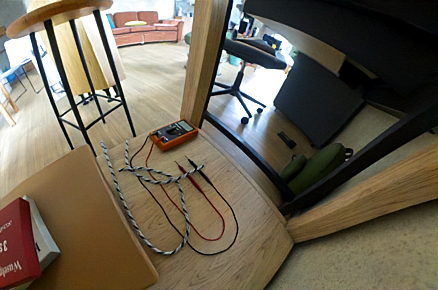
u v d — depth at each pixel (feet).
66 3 0.299
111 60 1.093
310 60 1.232
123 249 0.561
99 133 2.335
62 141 2.284
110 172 1.316
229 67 4.637
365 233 0.316
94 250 0.554
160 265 0.983
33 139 2.378
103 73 1.734
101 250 0.555
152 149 1.438
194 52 0.895
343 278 0.317
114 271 0.521
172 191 1.238
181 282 0.929
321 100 1.602
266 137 2.441
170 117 2.527
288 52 7.017
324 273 0.490
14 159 2.154
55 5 0.276
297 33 0.486
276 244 1.024
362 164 0.409
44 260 0.463
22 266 0.359
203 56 0.867
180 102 2.793
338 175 0.664
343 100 1.100
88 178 0.703
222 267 0.969
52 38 0.516
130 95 2.929
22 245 0.394
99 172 0.720
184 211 1.138
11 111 3.308
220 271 0.956
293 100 2.303
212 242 1.055
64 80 0.874
